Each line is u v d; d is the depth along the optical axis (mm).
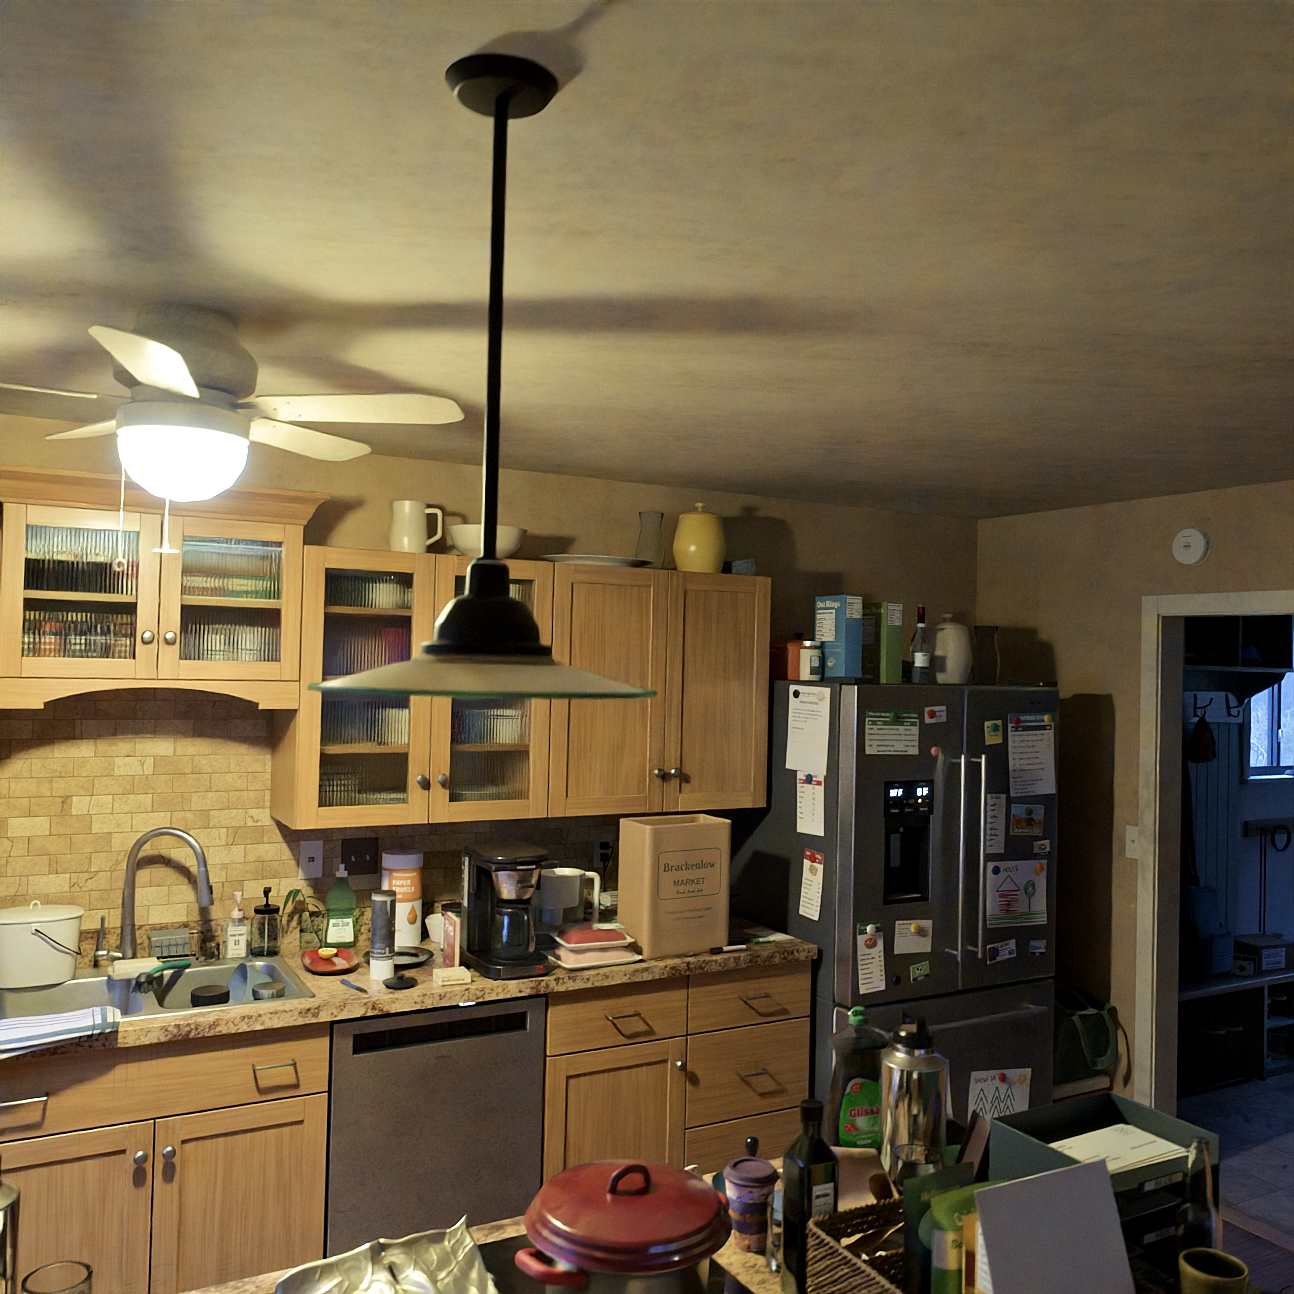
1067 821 4458
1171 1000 4138
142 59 1242
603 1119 3359
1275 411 2766
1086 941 4364
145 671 3016
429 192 1580
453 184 1551
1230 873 5686
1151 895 4109
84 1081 2700
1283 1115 4798
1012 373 2470
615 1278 1430
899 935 3692
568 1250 1432
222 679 3110
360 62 1237
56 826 3222
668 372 2534
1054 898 4032
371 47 1206
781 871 3927
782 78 1249
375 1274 1431
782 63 1218
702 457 3577
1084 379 2506
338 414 2191
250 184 1568
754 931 3859
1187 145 1384
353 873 3613
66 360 2557
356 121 1374
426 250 1807
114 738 3296
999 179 1493
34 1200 2656
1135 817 4193
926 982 3747
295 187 1574
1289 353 2266
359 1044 3049
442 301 2065
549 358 2440
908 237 1703
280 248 1814
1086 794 4384
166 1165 2785
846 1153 1951
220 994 2994
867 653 3990
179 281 1989
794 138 1391
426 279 1946
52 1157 2668
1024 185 1510
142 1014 2825
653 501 4156
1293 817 5950
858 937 3612
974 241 1712
